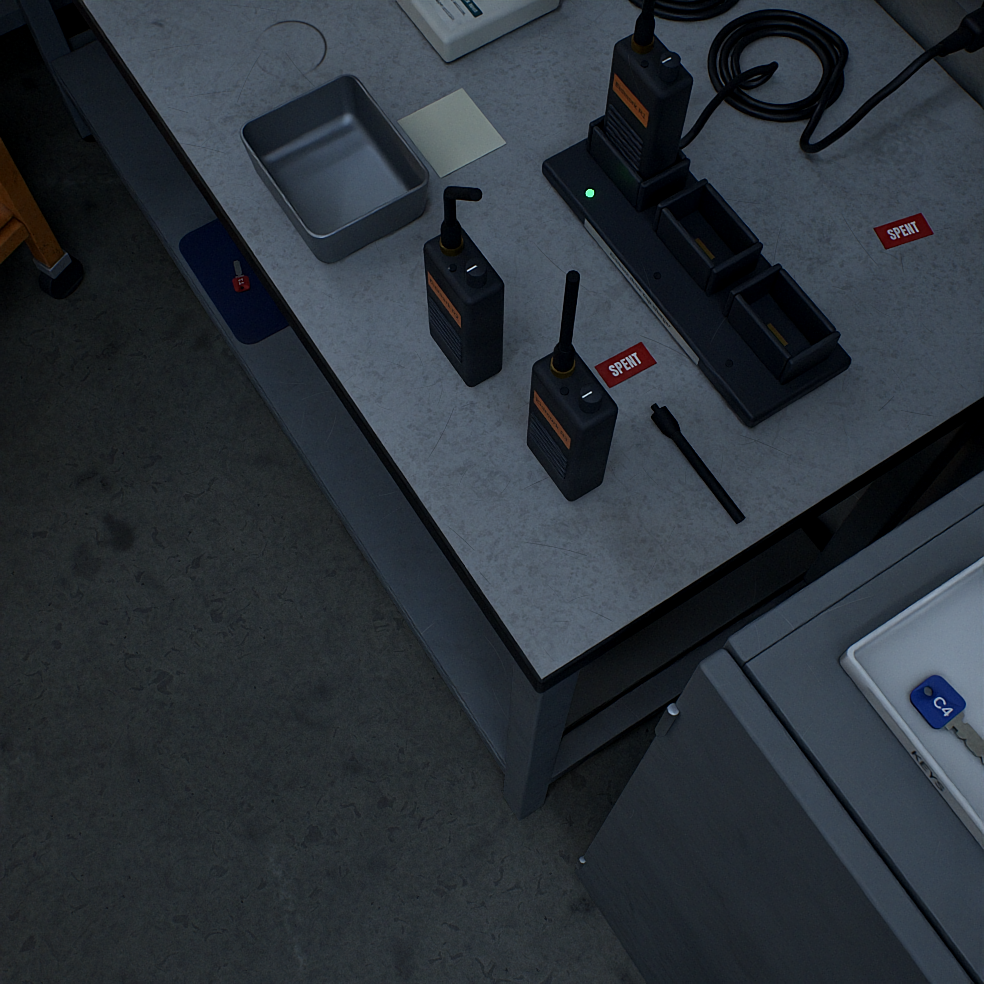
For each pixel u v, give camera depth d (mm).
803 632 659
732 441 868
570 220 940
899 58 1000
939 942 601
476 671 1520
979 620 658
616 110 880
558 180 933
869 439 868
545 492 853
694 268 887
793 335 880
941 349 896
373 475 1622
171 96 986
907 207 944
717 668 654
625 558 834
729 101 977
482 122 975
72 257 1924
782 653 654
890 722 631
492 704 1504
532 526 843
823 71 989
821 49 995
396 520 1598
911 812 622
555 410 764
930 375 888
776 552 1580
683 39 1008
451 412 877
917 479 1219
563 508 848
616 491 853
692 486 855
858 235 934
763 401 860
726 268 867
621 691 1511
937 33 1000
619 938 1513
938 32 999
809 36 1000
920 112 979
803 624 662
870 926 631
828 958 731
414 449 866
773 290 884
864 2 1023
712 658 656
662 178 896
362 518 1599
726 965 1013
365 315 908
